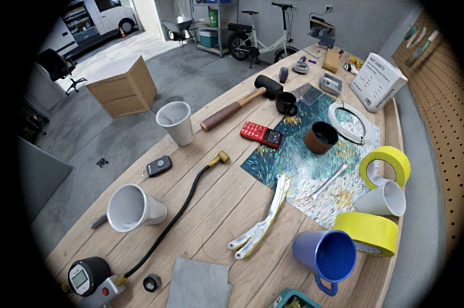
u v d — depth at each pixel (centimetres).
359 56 143.4
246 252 21.5
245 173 31.4
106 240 20.3
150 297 16.5
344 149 37.1
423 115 27.3
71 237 18.4
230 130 37.5
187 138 32.1
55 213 79.9
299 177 31.7
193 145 34.2
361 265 21.3
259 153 34.3
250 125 36.9
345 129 38.3
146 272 18.9
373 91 44.9
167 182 28.8
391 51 80.8
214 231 24.7
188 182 29.3
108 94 120.3
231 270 21.2
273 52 224.2
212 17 187.3
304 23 156.9
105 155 122.4
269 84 42.0
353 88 56.0
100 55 290.9
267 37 207.9
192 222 25.1
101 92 114.6
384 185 21.3
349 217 19.7
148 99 156.6
